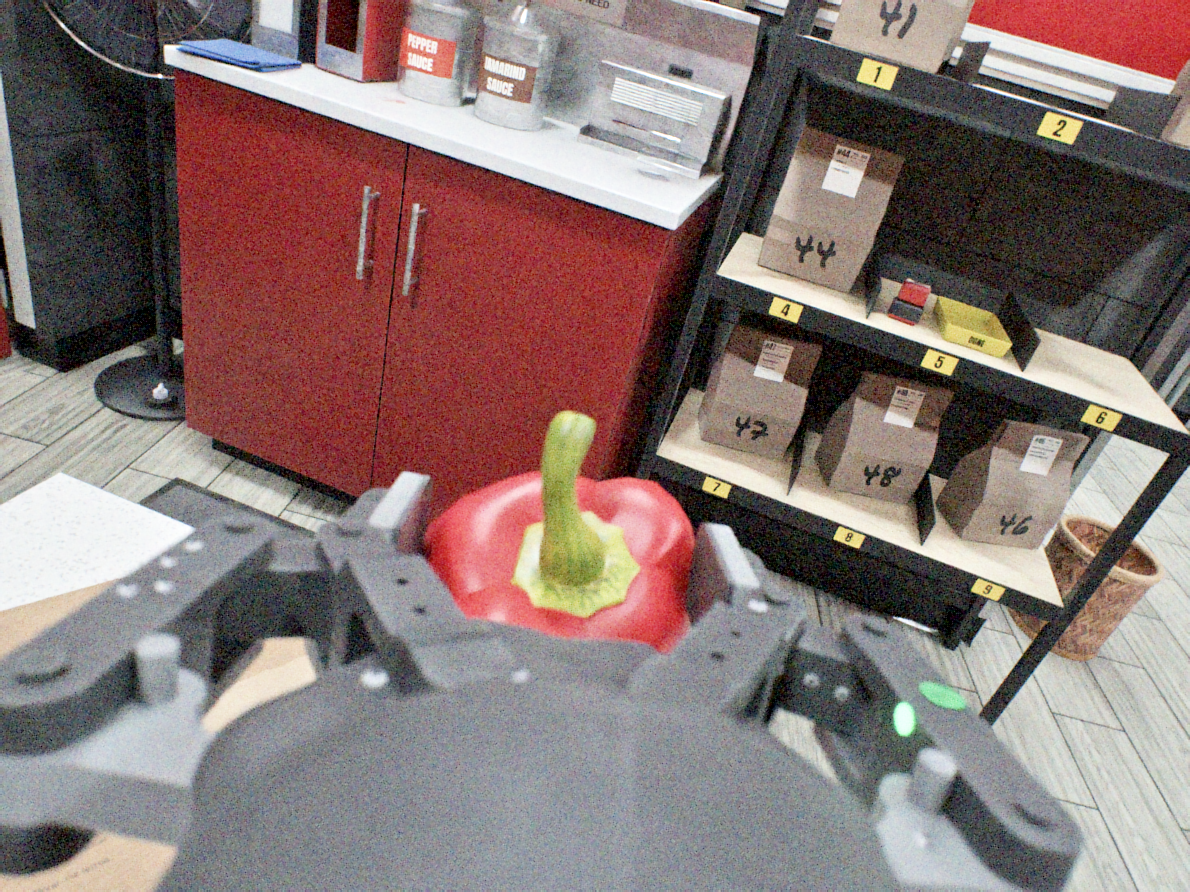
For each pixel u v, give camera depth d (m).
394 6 1.481
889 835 0.103
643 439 1.962
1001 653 1.941
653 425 1.497
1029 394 1.268
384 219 1.391
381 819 0.050
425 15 1.403
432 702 0.062
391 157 1.335
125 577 0.114
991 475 1.478
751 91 1.545
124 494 1.673
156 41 1.611
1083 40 1.354
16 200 1.781
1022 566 1.502
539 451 1.511
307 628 0.141
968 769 0.108
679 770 0.056
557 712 0.060
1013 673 1.512
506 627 0.125
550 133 1.512
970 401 1.683
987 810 0.100
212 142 1.426
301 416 1.652
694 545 0.195
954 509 1.580
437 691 0.065
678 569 0.190
